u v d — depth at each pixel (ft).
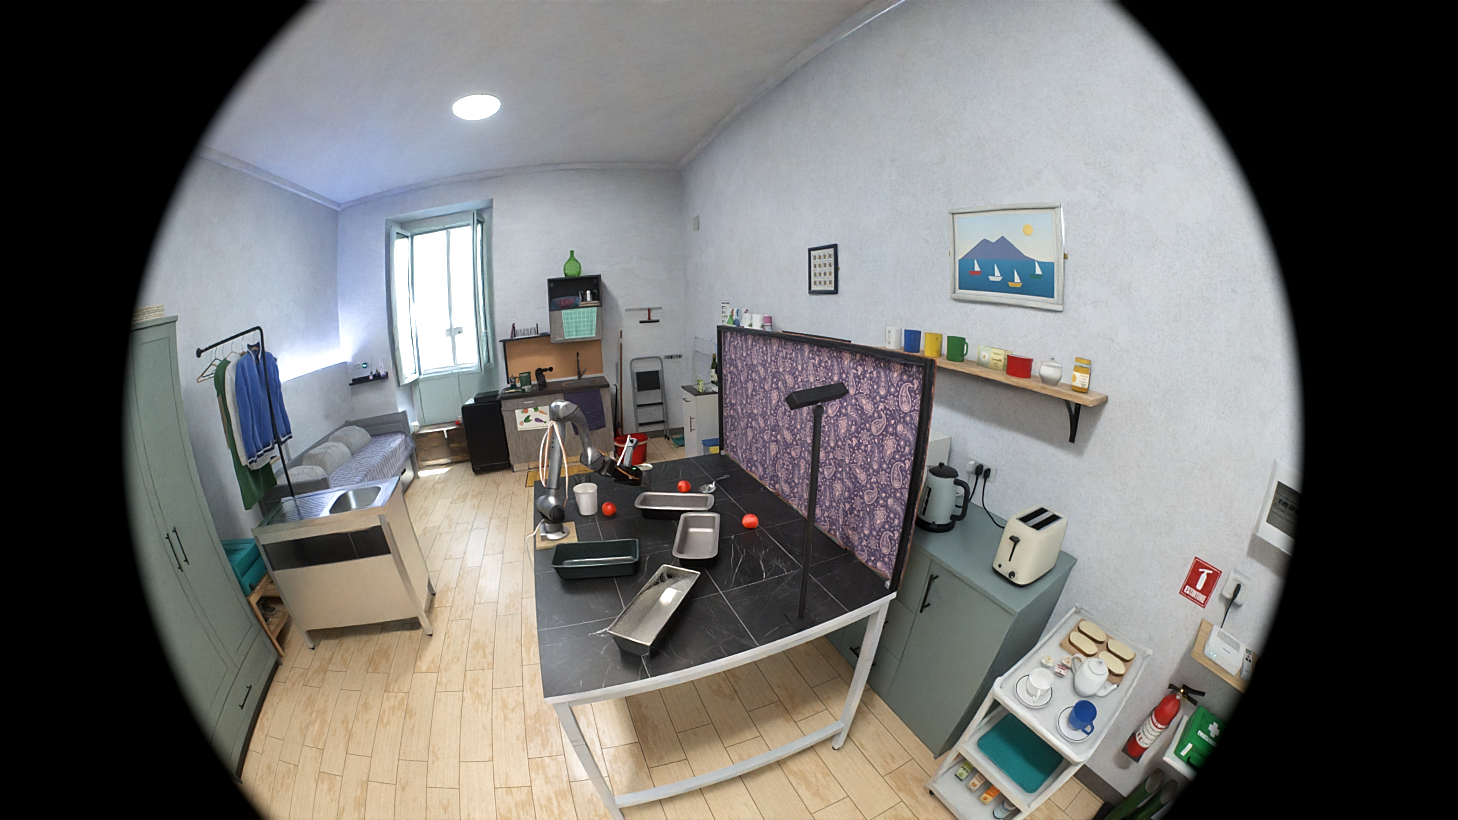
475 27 4.098
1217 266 1.420
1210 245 1.426
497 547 9.677
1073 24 1.577
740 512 5.359
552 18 4.562
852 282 7.205
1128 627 2.709
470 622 6.940
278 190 5.889
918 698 4.414
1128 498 2.927
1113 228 2.580
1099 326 3.105
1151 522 2.605
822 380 4.520
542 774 4.081
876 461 3.842
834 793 3.860
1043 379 3.554
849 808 3.591
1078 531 3.597
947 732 3.829
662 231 15.650
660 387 17.124
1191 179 1.336
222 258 4.118
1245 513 1.348
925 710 4.264
